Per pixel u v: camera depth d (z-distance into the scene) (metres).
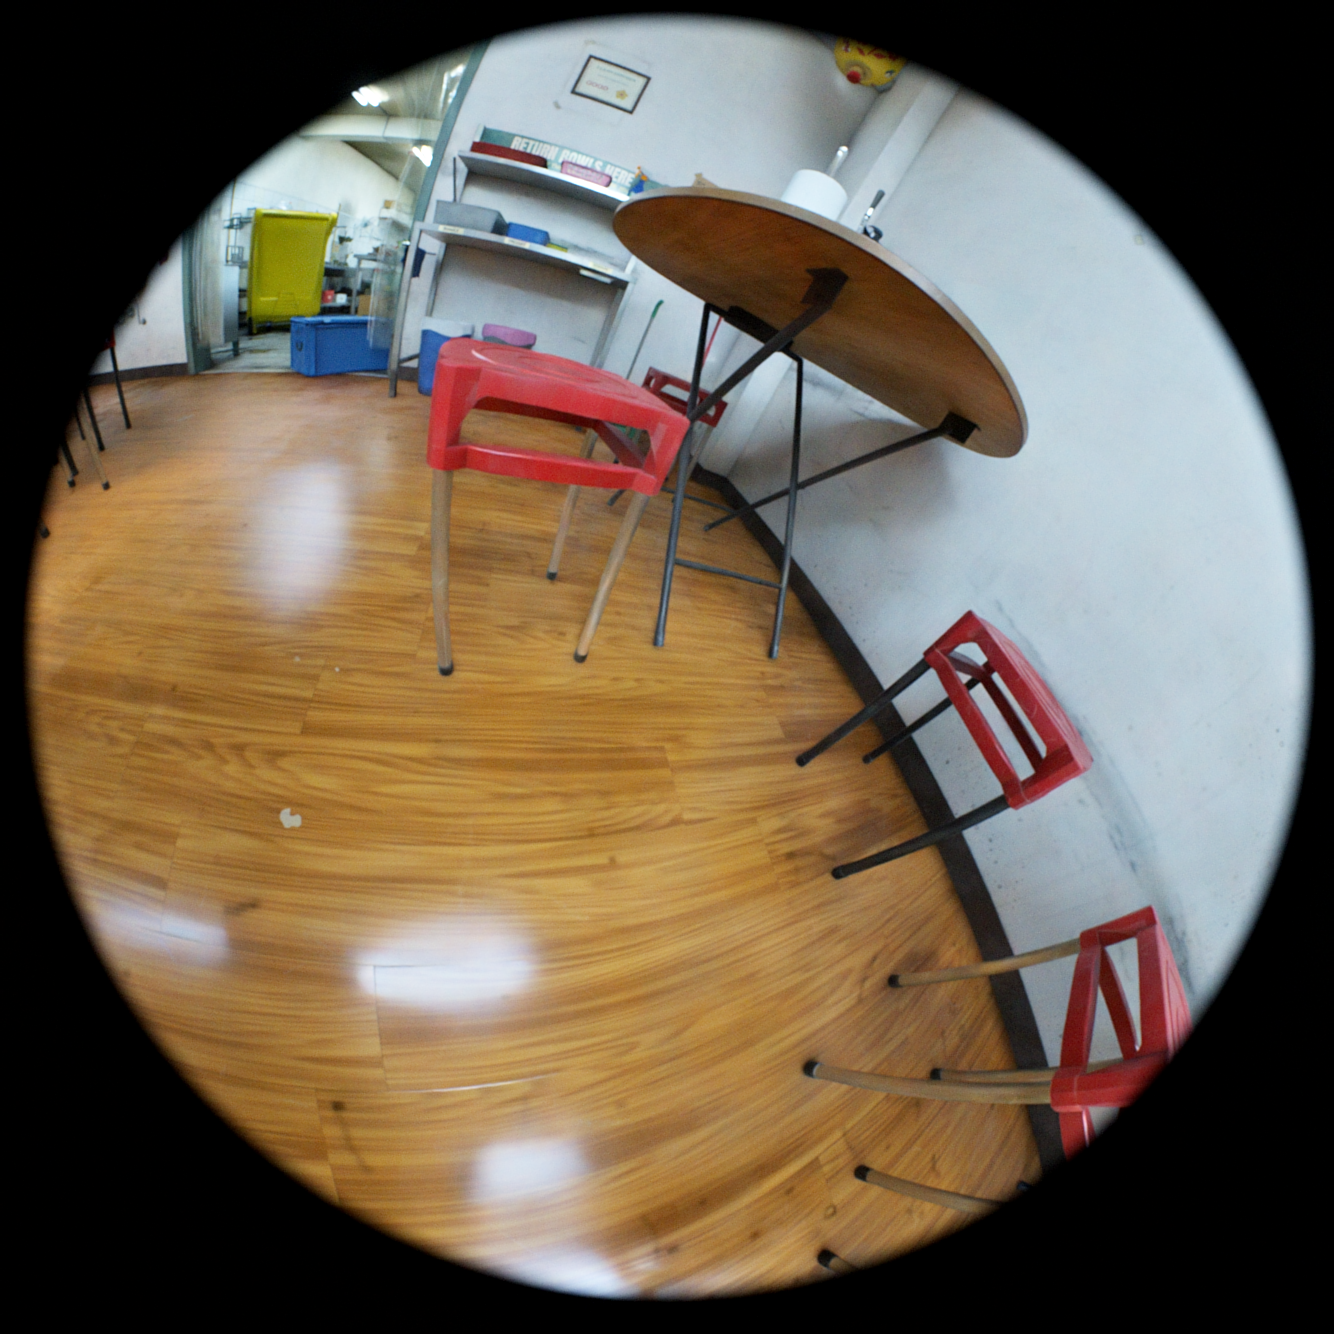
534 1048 0.261
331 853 0.302
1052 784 0.289
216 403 0.674
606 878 0.445
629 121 0.643
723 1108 0.259
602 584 0.552
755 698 0.827
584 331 1.571
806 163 0.857
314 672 0.426
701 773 0.630
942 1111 0.260
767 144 0.776
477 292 1.228
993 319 0.547
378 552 0.635
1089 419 0.409
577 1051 0.275
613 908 0.420
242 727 0.315
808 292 0.347
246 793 0.275
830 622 1.168
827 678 1.024
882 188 0.650
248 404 0.760
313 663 0.433
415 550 0.686
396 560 0.644
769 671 0.921
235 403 0.728
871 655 1.020
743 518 1.651
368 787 0.377
